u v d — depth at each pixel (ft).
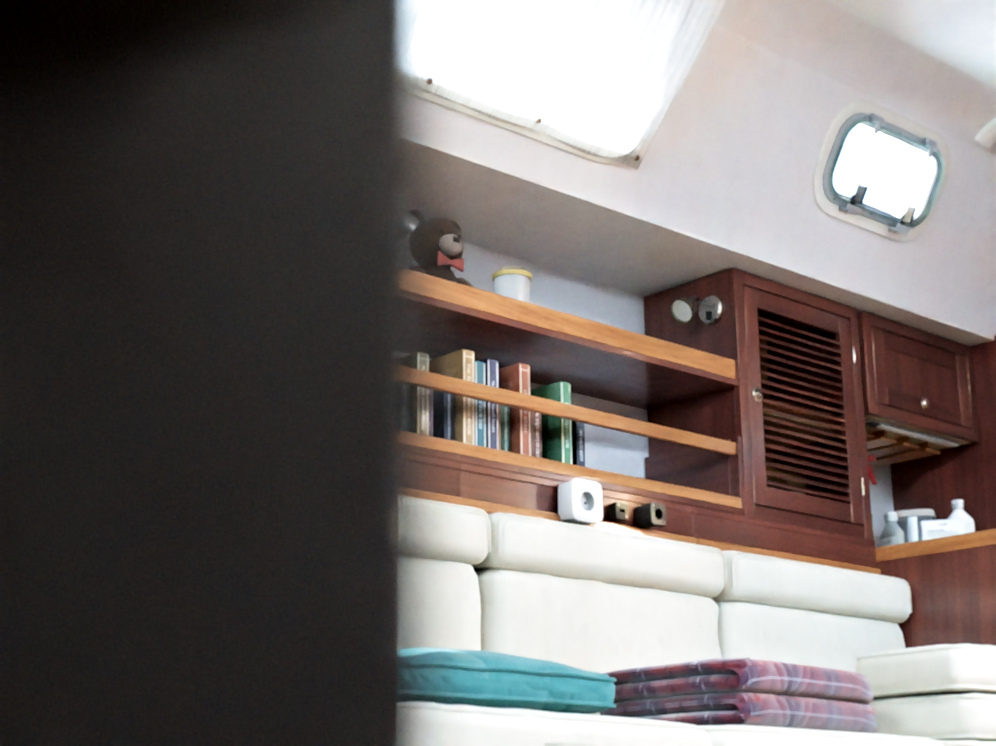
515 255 12.290
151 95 0.470
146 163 0.464
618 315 12.964
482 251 12.114
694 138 11.690
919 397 13.877
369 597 0.500
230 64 0.496
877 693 10.686
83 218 0.444
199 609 0.450
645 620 10.655
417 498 0.525
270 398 0.484
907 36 12.118
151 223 0.461
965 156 13.494
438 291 10.472
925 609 12.584
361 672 0.492
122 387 0.443
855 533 12.885
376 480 0.511
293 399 0.491
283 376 0.489
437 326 10.836
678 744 8.214
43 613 0.412
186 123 0.478
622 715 9.527
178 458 0.454
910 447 14.083
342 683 0.485
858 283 13.189
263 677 0.463
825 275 12.931
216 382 0.469
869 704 10.708
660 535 11.308
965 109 13.170
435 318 10.673
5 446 0.413
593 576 10.442
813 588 11.817
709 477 12.300
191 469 0.456
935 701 10.374
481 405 10.858
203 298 0.471
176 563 0.447
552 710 8.035
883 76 12.542
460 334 11.008
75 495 0.426
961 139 13.400
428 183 0.563
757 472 12.233
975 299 14.142
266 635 0.466
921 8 11.767
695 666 9.223
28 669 0.406
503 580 9.963
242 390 0.476
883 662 10.671
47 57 0.444
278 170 0.503
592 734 7.837
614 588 10.571
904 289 13.547
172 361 0.458
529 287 11.503
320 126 0.521
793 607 11.770
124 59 0.452
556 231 11.822
